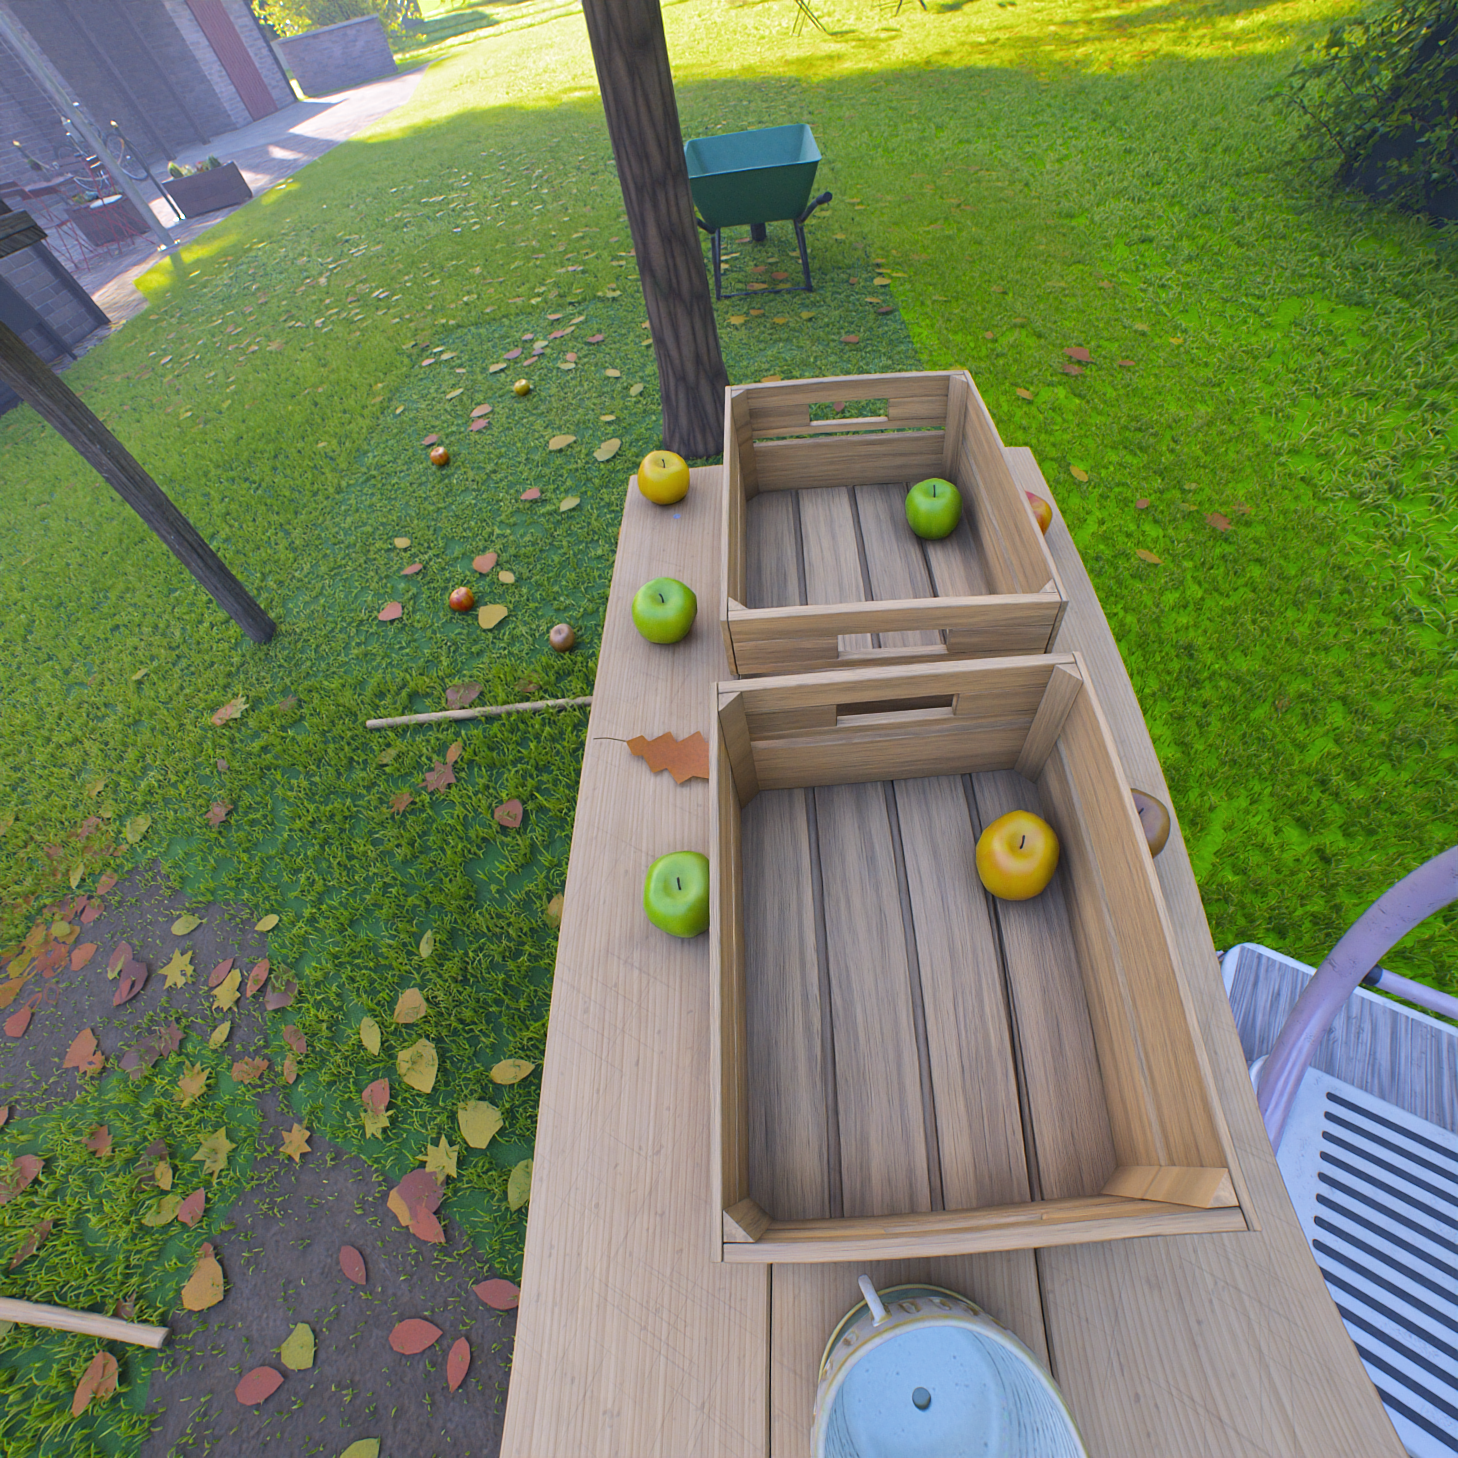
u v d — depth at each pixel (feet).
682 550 2.946
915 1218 1.356
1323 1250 2.358
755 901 2.021
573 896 2.143
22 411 14.215
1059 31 20.145
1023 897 1.795
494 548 7.187
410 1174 3.856
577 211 14.398
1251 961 3.240
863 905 1.960
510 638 6.353
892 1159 1.571
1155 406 6.973
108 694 7.021
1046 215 10.651
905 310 8.960
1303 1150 2.545
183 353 14.197
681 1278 1.502
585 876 2.175
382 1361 3.308
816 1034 1.782
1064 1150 1.501
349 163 26.466
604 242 12.571
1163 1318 1.288
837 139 15.155
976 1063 1.665
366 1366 3.304
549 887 4.915
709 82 23.180
